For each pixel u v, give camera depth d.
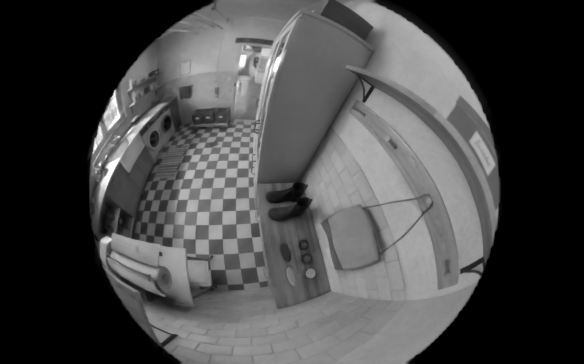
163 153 1.538
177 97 1.410
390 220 0.388
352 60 0.322
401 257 0.312
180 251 0.552
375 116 0.392
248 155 2.196
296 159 0.939
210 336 0.164
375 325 0.179
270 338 0.239
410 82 0.189
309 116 0.626
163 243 0.919
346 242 0.512
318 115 0.628
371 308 0.300
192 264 0.854
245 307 0.572
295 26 0.169
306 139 0.781
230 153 2.089
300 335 0.254
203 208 1.424
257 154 1.124
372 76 0.227
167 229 1.042
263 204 0.923
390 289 0.309
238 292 0.946
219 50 0.972
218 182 1.710
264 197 0.957
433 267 0.168
